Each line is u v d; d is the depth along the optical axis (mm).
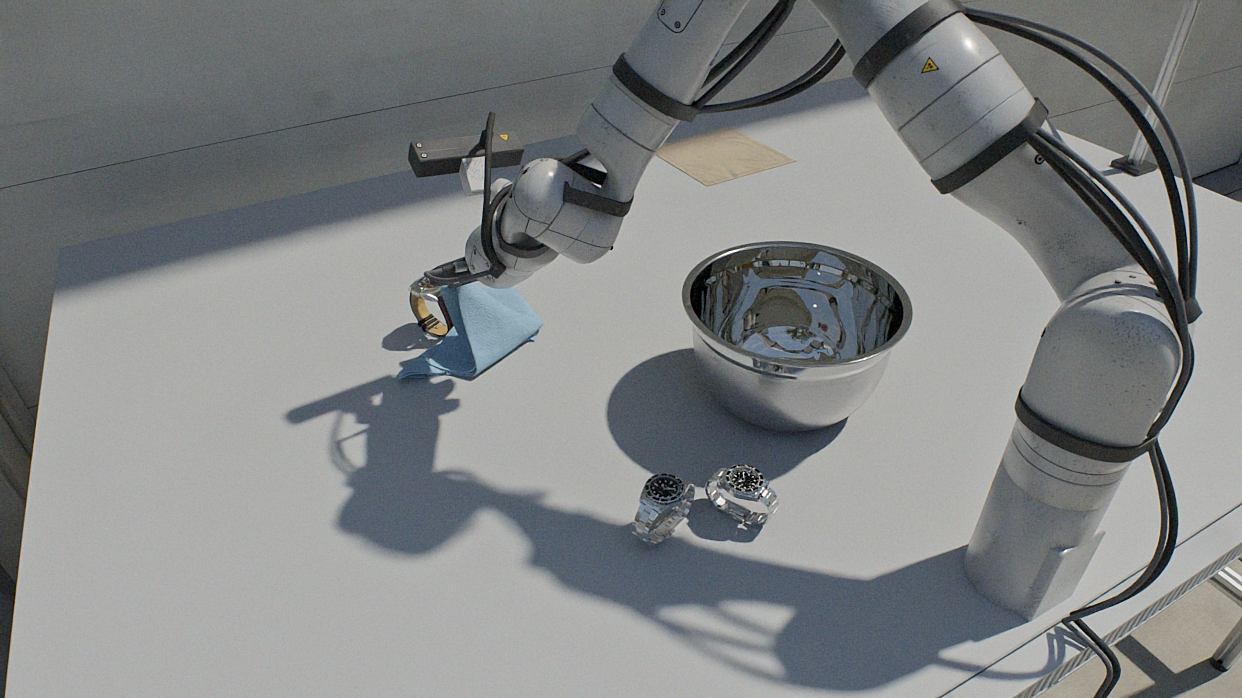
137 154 1449
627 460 894
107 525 828
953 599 736
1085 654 710
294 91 1526
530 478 874
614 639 711
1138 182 1450
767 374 828
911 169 1509
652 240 1302
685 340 1076
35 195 1400
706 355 885
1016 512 669
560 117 1835
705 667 687
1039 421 610
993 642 698
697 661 692
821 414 860
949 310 1122
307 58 1503
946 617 721
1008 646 695
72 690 675
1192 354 533
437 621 729
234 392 1005
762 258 1004
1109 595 737
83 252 1315
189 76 1423
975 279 1187
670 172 1516
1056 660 685
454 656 700
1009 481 669
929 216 1353
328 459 904
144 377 1034
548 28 1709
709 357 880
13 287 1454
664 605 739
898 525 809
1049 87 2664
